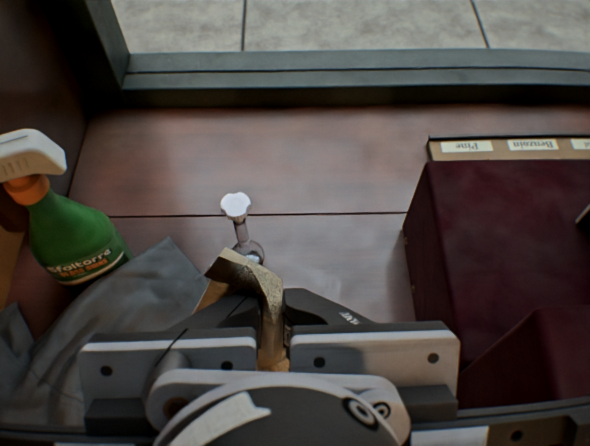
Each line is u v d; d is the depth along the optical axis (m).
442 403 0.115
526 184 0.451
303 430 0.078
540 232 0.424
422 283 0.482
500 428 0.115
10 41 0.470
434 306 0.441
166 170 0.624
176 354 0.114
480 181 0.453
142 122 0.667
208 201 0.599
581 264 0.408
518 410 0.119
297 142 0.647
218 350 0.116
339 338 0.119
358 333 0.122
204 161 0.631
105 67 0.617
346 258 0.557
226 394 0.090
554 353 0.240
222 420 0.082
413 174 0.618
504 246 0.418
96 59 0.605
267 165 0.628
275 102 0.675
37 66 0.529
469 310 0.388
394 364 0.120
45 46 0.546
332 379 0.103
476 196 0.444
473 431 0.113
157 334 0.122
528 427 0.116
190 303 0.525
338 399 0.090
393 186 0.609
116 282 0.512
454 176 0.456
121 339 0.120
